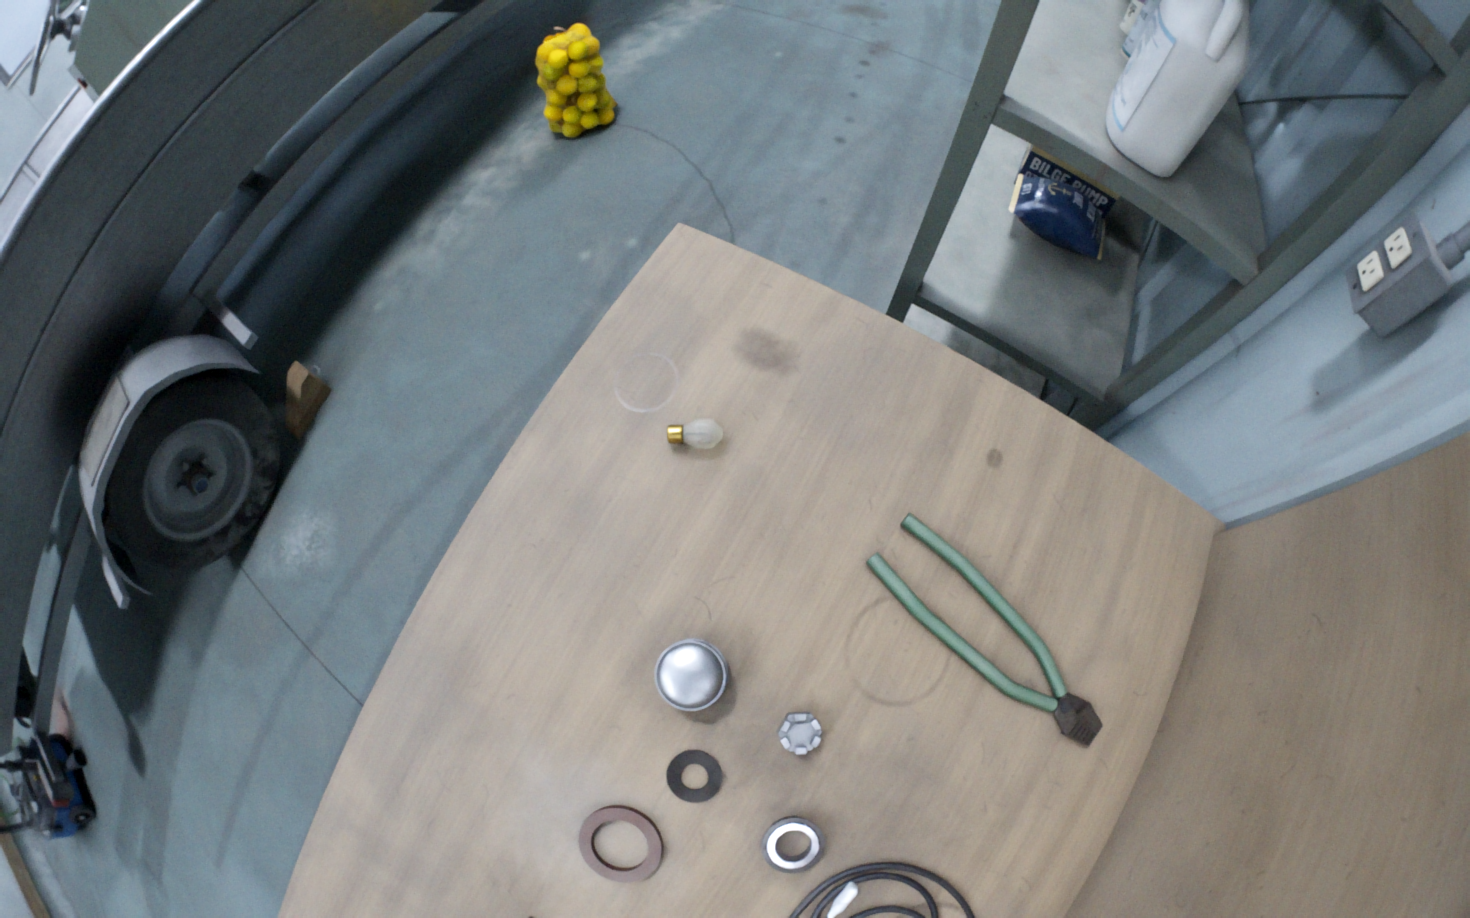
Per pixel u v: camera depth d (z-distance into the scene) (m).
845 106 1.786
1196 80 0.340
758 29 1.971
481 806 0.364
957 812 0.362
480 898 0.337
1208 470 0.522
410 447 1.395
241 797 1.056
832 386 0.468
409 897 0.332
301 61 0.917
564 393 0.469
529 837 0.358
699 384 0.470
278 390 1.466
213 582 1.265
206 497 1.117
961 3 2.129
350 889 0.328
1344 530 0.243
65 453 0.723
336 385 1.462
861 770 0.376
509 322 1.507
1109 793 0.356
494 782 0.371
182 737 1.093
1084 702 0.378
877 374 0.472
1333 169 0.342
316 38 0.903
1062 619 0.406
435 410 1.427
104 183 0.536
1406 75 0.166
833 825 0.363
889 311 0.959
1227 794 0.247
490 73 1.931
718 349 0.480
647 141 1.727
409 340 1.500
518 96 1.854
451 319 1.517
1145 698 0.380
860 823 0.362
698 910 0.341
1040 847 0.347
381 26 1.093
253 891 0.950
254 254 1.676
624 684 0.397
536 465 0.450
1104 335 0.862
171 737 1.087
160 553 0.954
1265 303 0.463
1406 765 0.110
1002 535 0.428
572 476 0.447
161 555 0.958
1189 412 0.614
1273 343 0.450
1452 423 0.154
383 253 1.616
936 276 0.893
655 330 0.486
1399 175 0.206
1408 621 0.154
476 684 0.395
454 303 1.535
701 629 0.410
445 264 1.584
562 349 1.475
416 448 1.394
